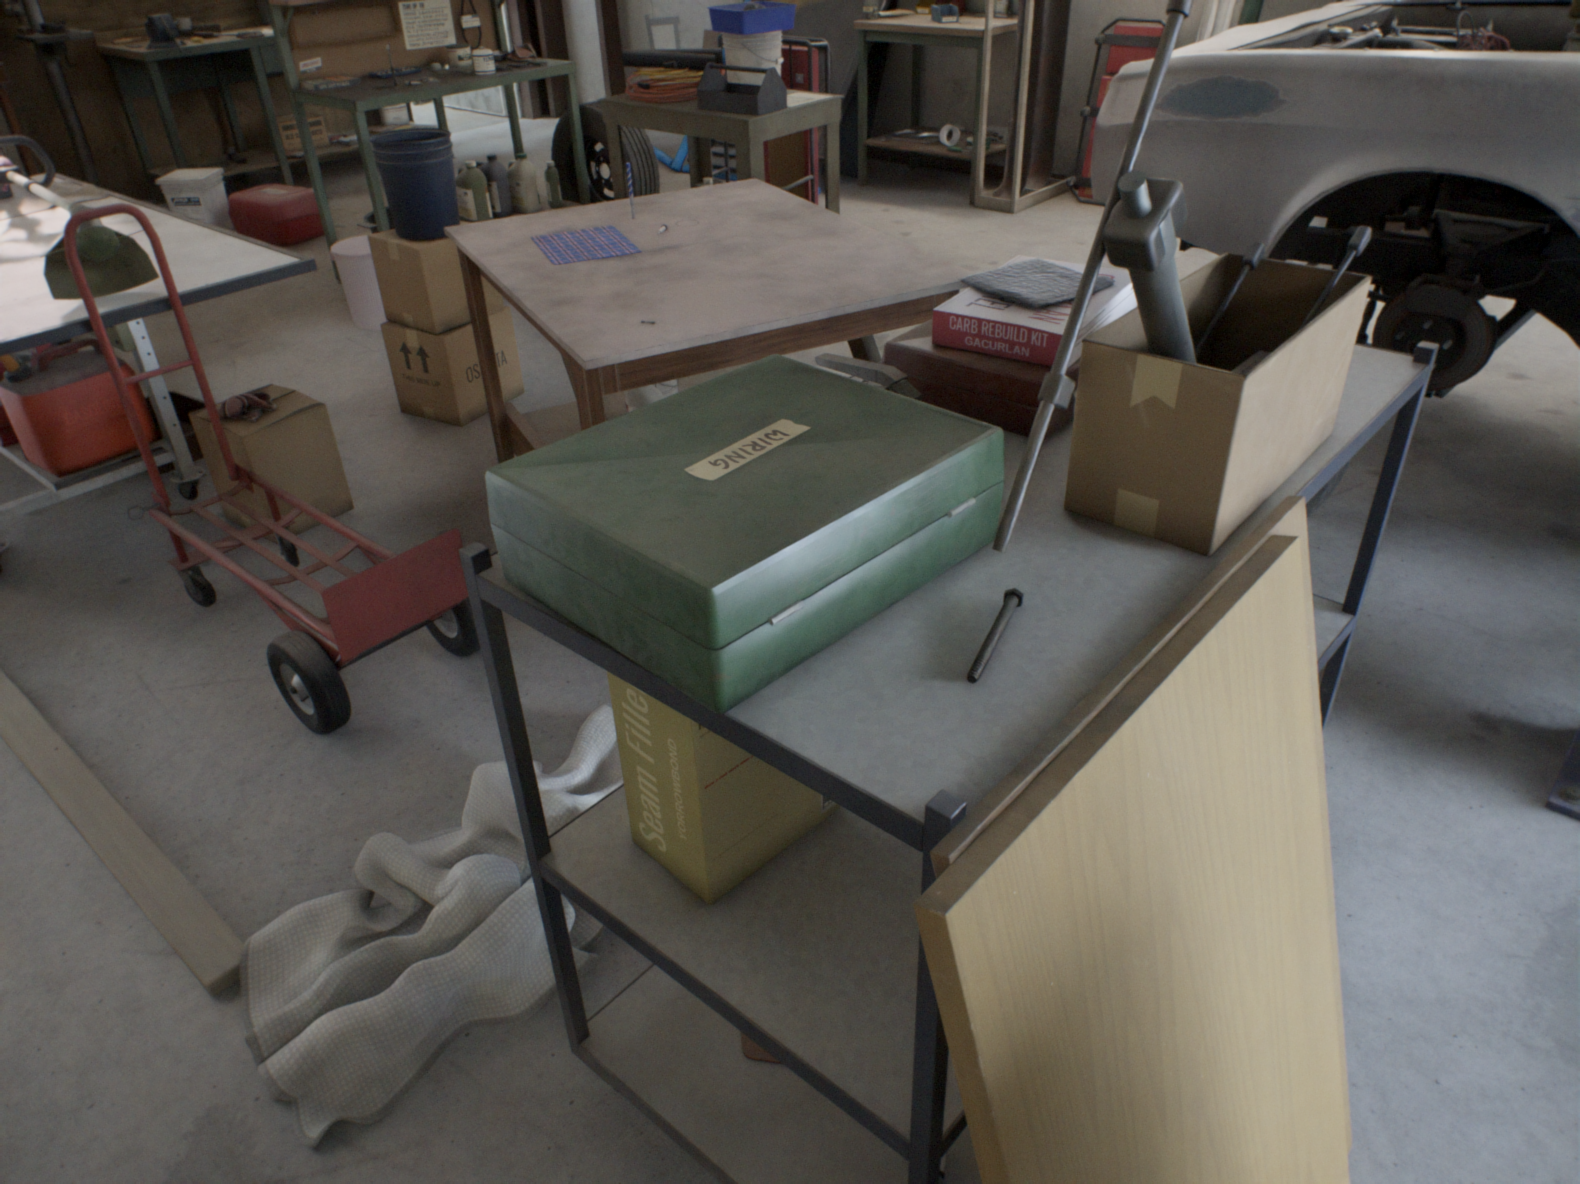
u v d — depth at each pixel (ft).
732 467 3.750
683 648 3.311
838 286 8.847
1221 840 3.759
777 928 4.544
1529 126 7.982
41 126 21.413
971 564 4.047
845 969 4.365
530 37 28.564
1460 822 7.372
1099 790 3.111
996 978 2.815
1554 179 8.001
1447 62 8.397
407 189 12.053
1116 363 3.936
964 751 3.203
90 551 11.001
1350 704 8.416
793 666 3.526
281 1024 6.014
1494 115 8.112
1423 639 9.067
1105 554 4.074
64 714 8.836
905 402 4.160
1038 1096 3.025
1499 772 7.752
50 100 21.381
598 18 26.918
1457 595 9.577
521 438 11.073
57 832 7.730
